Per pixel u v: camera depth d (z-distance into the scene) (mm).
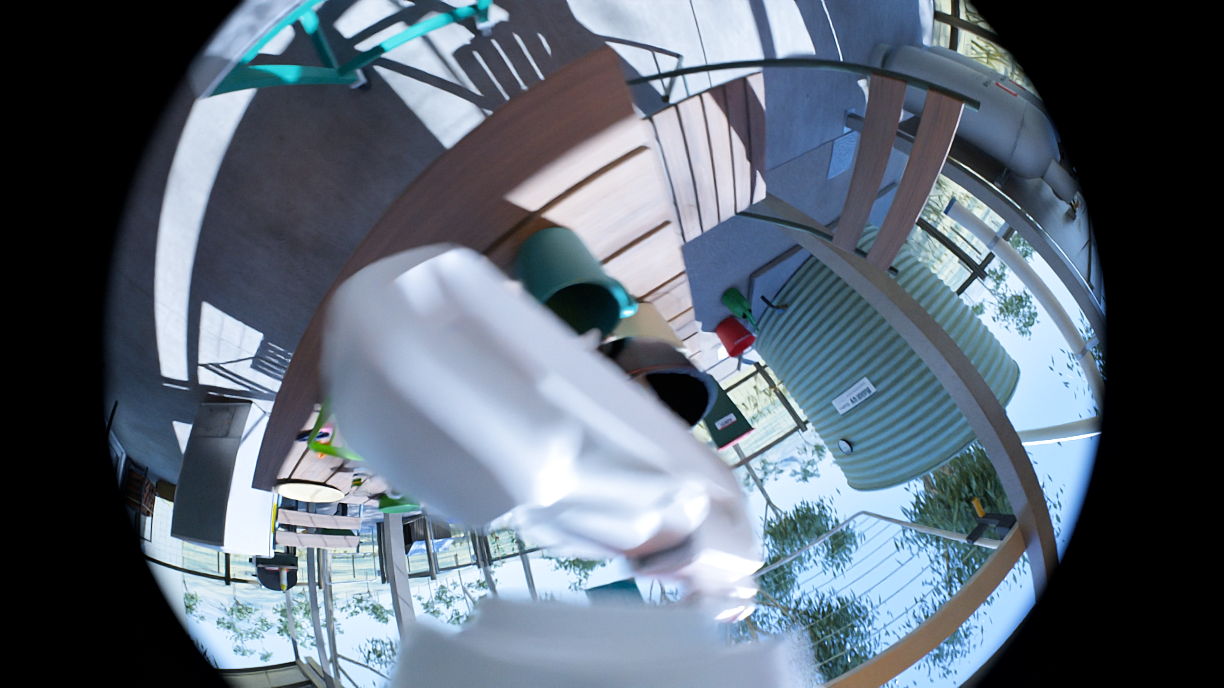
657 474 58
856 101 738
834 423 1626
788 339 1919
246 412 716
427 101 460
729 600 72
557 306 261
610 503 62
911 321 437
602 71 134
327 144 398
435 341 52
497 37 398
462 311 66
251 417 739
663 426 109
